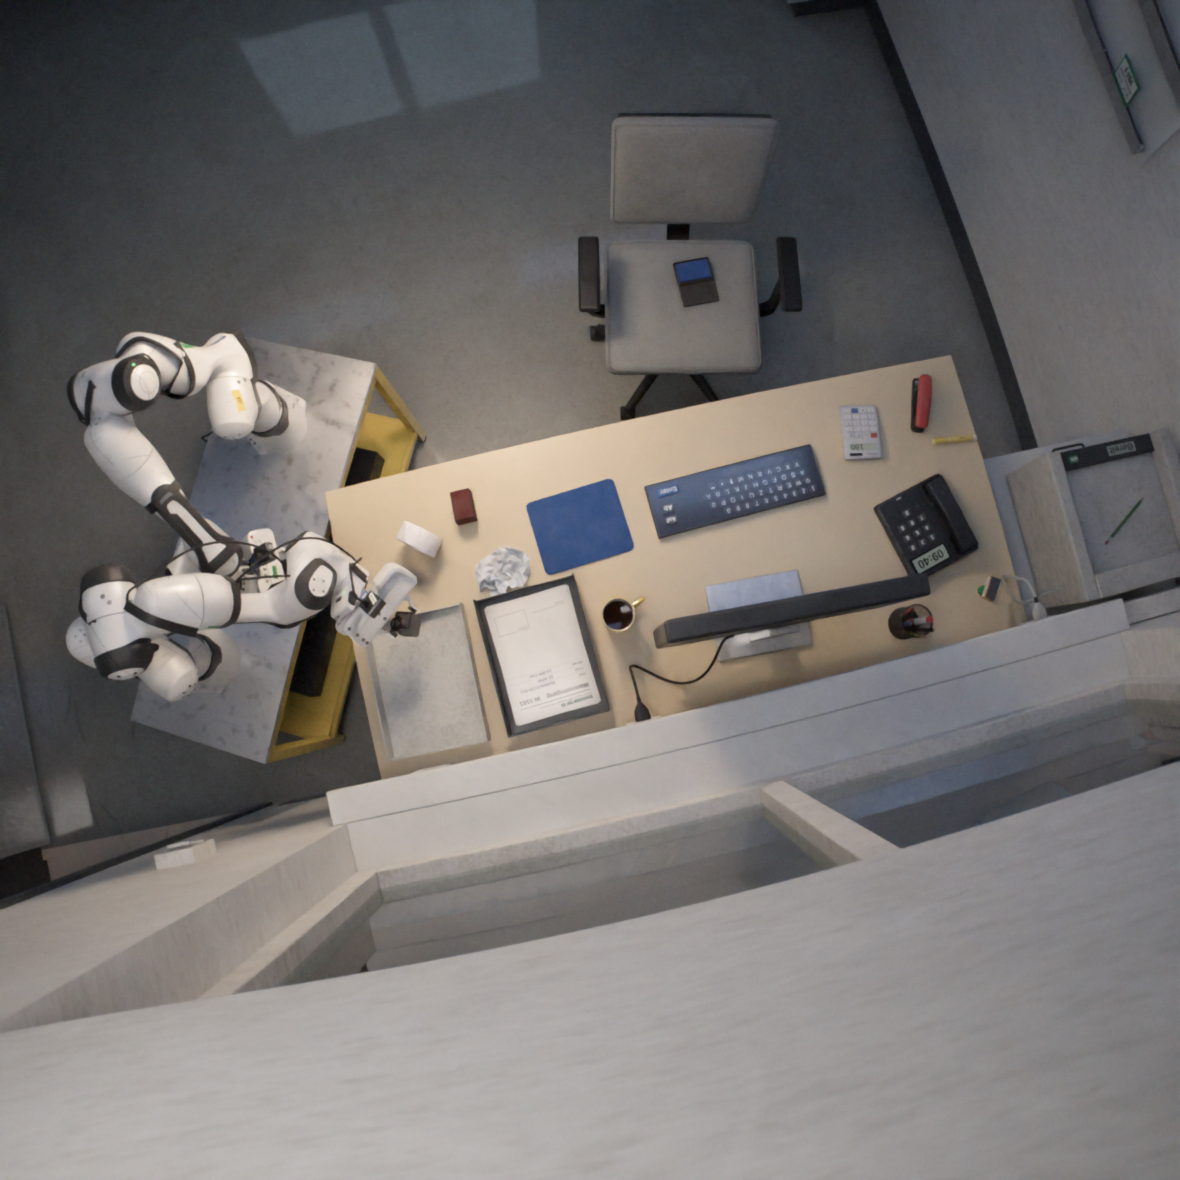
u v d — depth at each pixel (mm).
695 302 2371
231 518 2093
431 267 2880
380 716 1928
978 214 2678
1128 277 2036
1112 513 1918
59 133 2961
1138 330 2053
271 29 3003
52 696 2722
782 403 2060
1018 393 2737
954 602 2006
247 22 3008
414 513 2034
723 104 2951
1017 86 2258
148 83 2981
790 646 1985
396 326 2857
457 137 2939
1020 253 2501
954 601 2007
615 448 2049
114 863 1718
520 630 1997
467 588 2014
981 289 2794
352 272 2881
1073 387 2416
